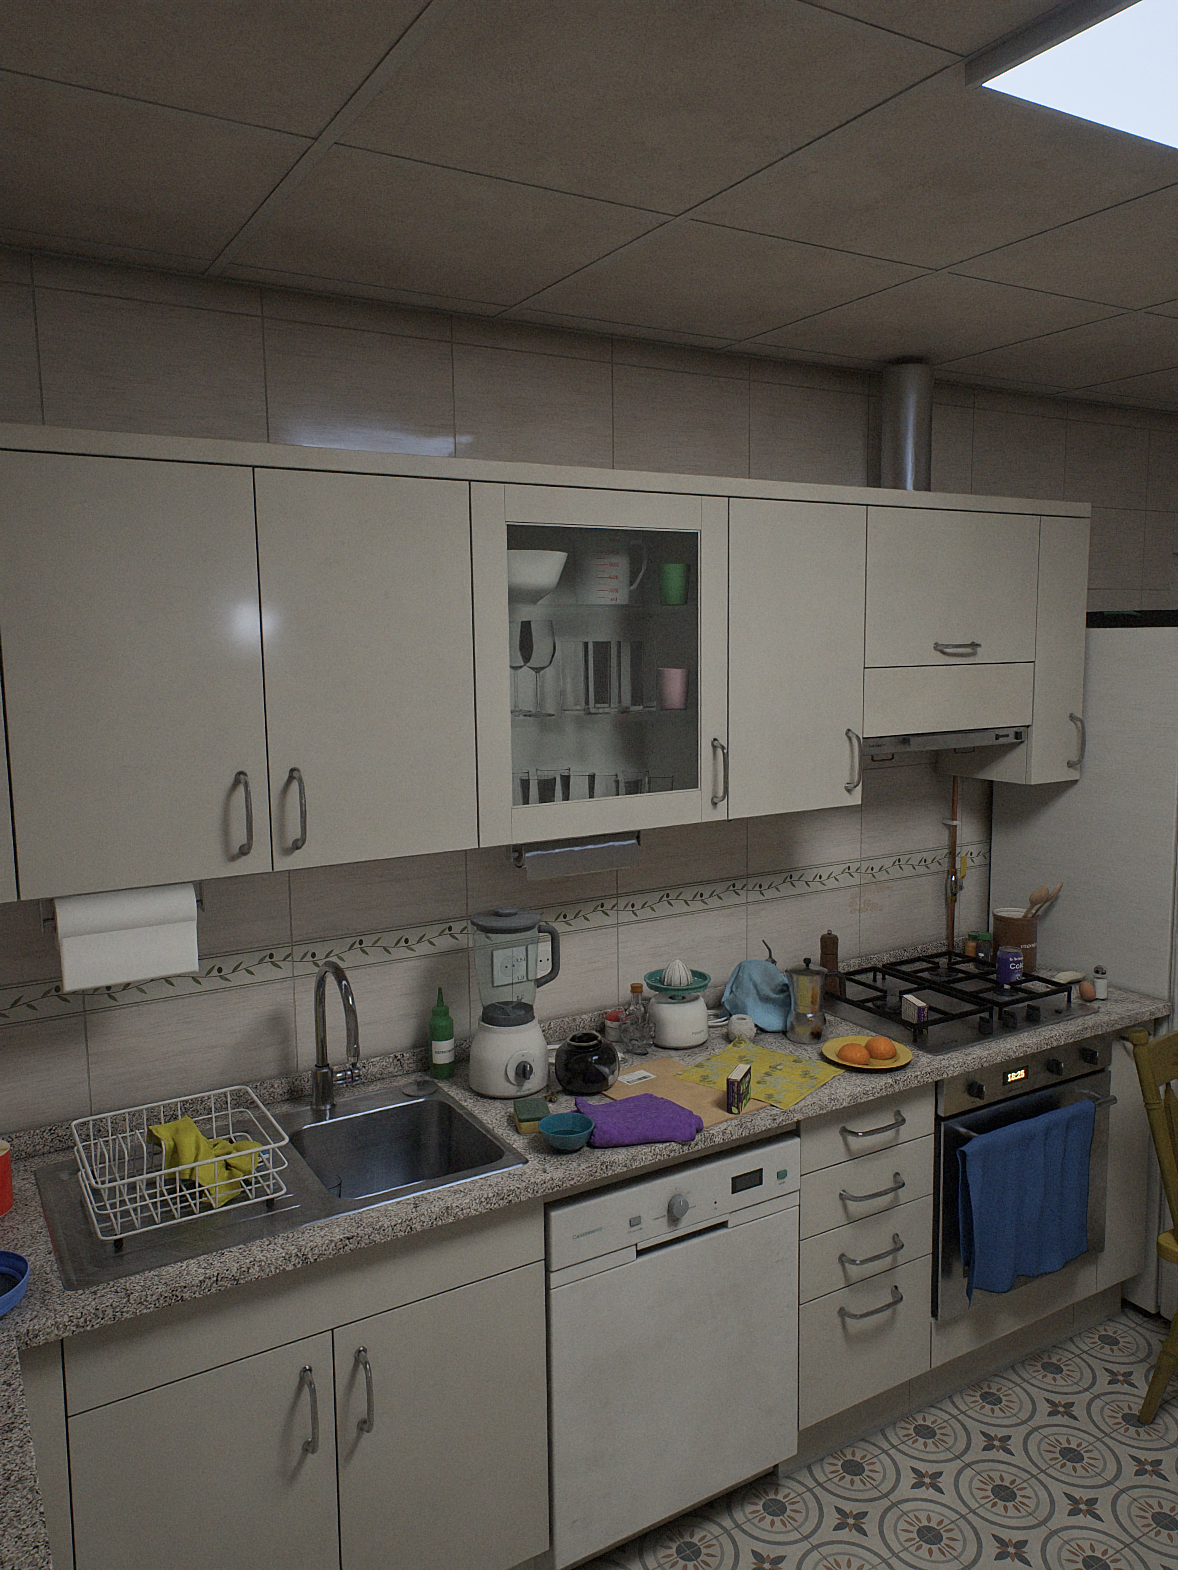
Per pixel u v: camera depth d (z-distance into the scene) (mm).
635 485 2356
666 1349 2294
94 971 2046
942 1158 2638
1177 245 2100
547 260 2125
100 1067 2252
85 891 1897
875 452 3118
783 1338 2455
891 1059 2611
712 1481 2390
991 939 3499
